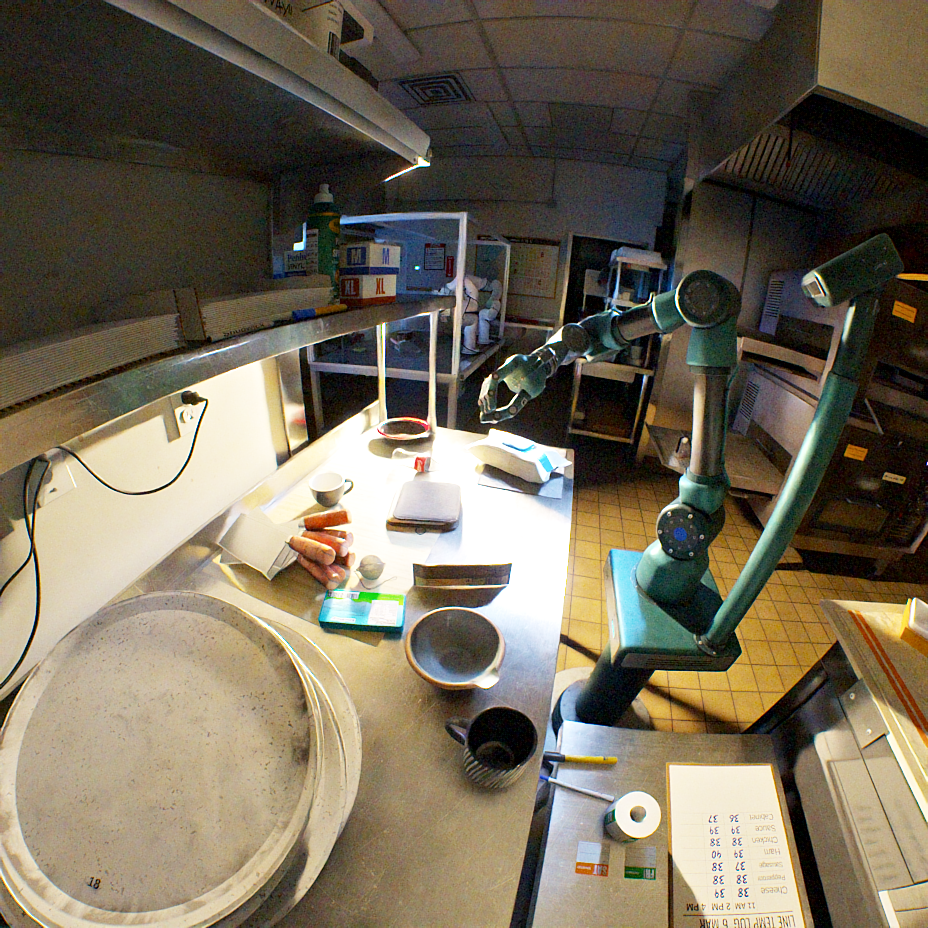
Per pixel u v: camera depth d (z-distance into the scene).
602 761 0.479
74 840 0.157
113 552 0.472
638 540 2.208
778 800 0.365
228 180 0.544
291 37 0.202
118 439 0.470
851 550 1.652
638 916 0.260
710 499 0.637
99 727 0.259
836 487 1.503
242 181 0.578
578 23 1.266
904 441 1.109
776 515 0.491
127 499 0.500
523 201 4.106
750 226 2.010
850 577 1.794
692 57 1.326
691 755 0.477
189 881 0.179
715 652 0.603
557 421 3.951
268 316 0.459
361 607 0.606
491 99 2.380
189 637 0.409
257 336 0.415
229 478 0.767
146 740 0.276
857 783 0.284
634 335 0.713
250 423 0.811
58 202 0.268
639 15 1.099
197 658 0.389
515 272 4.577
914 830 0.175
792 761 0.433
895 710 0.296
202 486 0.686
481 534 0.850
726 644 0.620
